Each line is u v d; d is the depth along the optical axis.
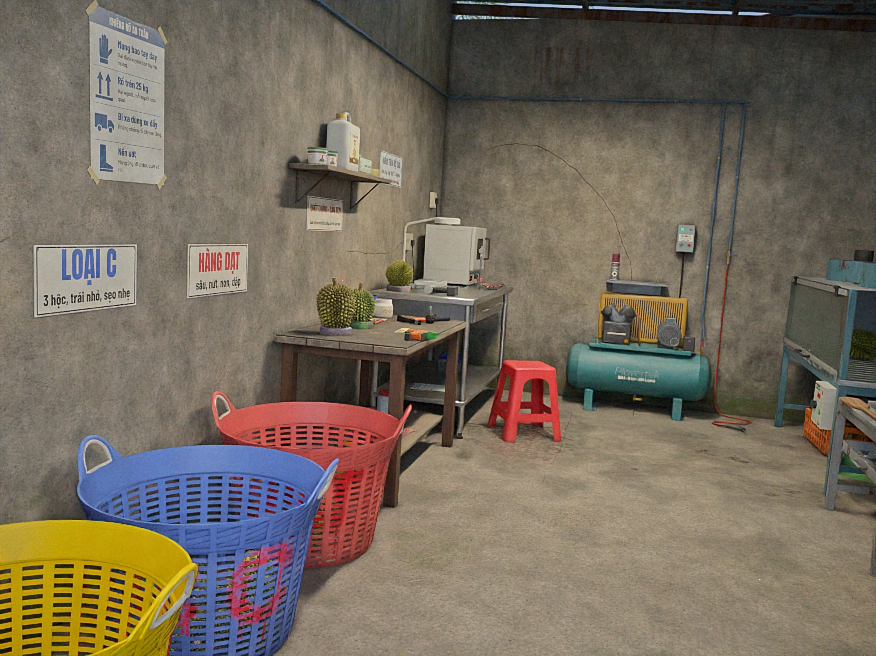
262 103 3.227
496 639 2.379
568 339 6.024
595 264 5.909
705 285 5.692
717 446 4.831
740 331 5.688
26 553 1.870
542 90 5.873
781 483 4.144
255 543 2.029
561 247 5.962
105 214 2.350
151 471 2.491
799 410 5.641
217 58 2.868
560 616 2.547
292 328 3.706
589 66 5.765
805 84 5.402
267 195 3.342
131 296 2.501
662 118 5.671
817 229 5.481
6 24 1.933
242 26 3.018
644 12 5.620
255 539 2.025
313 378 4.006
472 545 3.080
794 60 5.404
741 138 5.527
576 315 5.988
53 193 2.137
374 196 4.654
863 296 5.266
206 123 2.836
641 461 4.400
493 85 5.964
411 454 4.267
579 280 5.953
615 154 5.784
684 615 2.605
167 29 2.563
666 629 2.504
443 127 6.041
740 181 5.579
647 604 2.669
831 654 2.410
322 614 2.467
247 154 3.145
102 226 2.342
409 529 3.205
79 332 2.286
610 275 5.813
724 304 5.697
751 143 5.533
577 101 5.814
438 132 5.913
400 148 5.053
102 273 2.356
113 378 2.456
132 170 2.451
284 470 2.562
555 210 5.944
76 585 1.888
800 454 4.759
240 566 2.032
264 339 3.435
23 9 1.980
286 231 3.550
